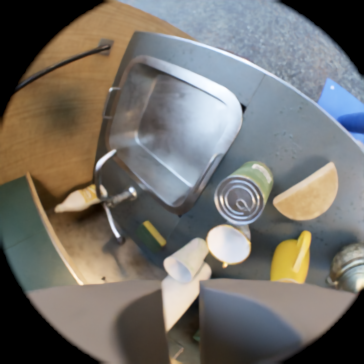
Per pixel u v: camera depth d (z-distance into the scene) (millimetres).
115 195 498
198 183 369
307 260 278
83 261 484
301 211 284
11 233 241
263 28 825
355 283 173
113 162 568
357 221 239
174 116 523
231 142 344
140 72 449
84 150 561
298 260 259
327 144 248
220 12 908
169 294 366
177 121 523
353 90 660
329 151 249
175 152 560
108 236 611
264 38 859
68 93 365
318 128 249
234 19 890
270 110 288
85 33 266
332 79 726
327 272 297
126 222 632
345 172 239
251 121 314
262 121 303
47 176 467
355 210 239
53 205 559
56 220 532
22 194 328
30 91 253
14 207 287
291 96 258
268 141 309
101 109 510
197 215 446
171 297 360
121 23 318
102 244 573
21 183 346
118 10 272
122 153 559
